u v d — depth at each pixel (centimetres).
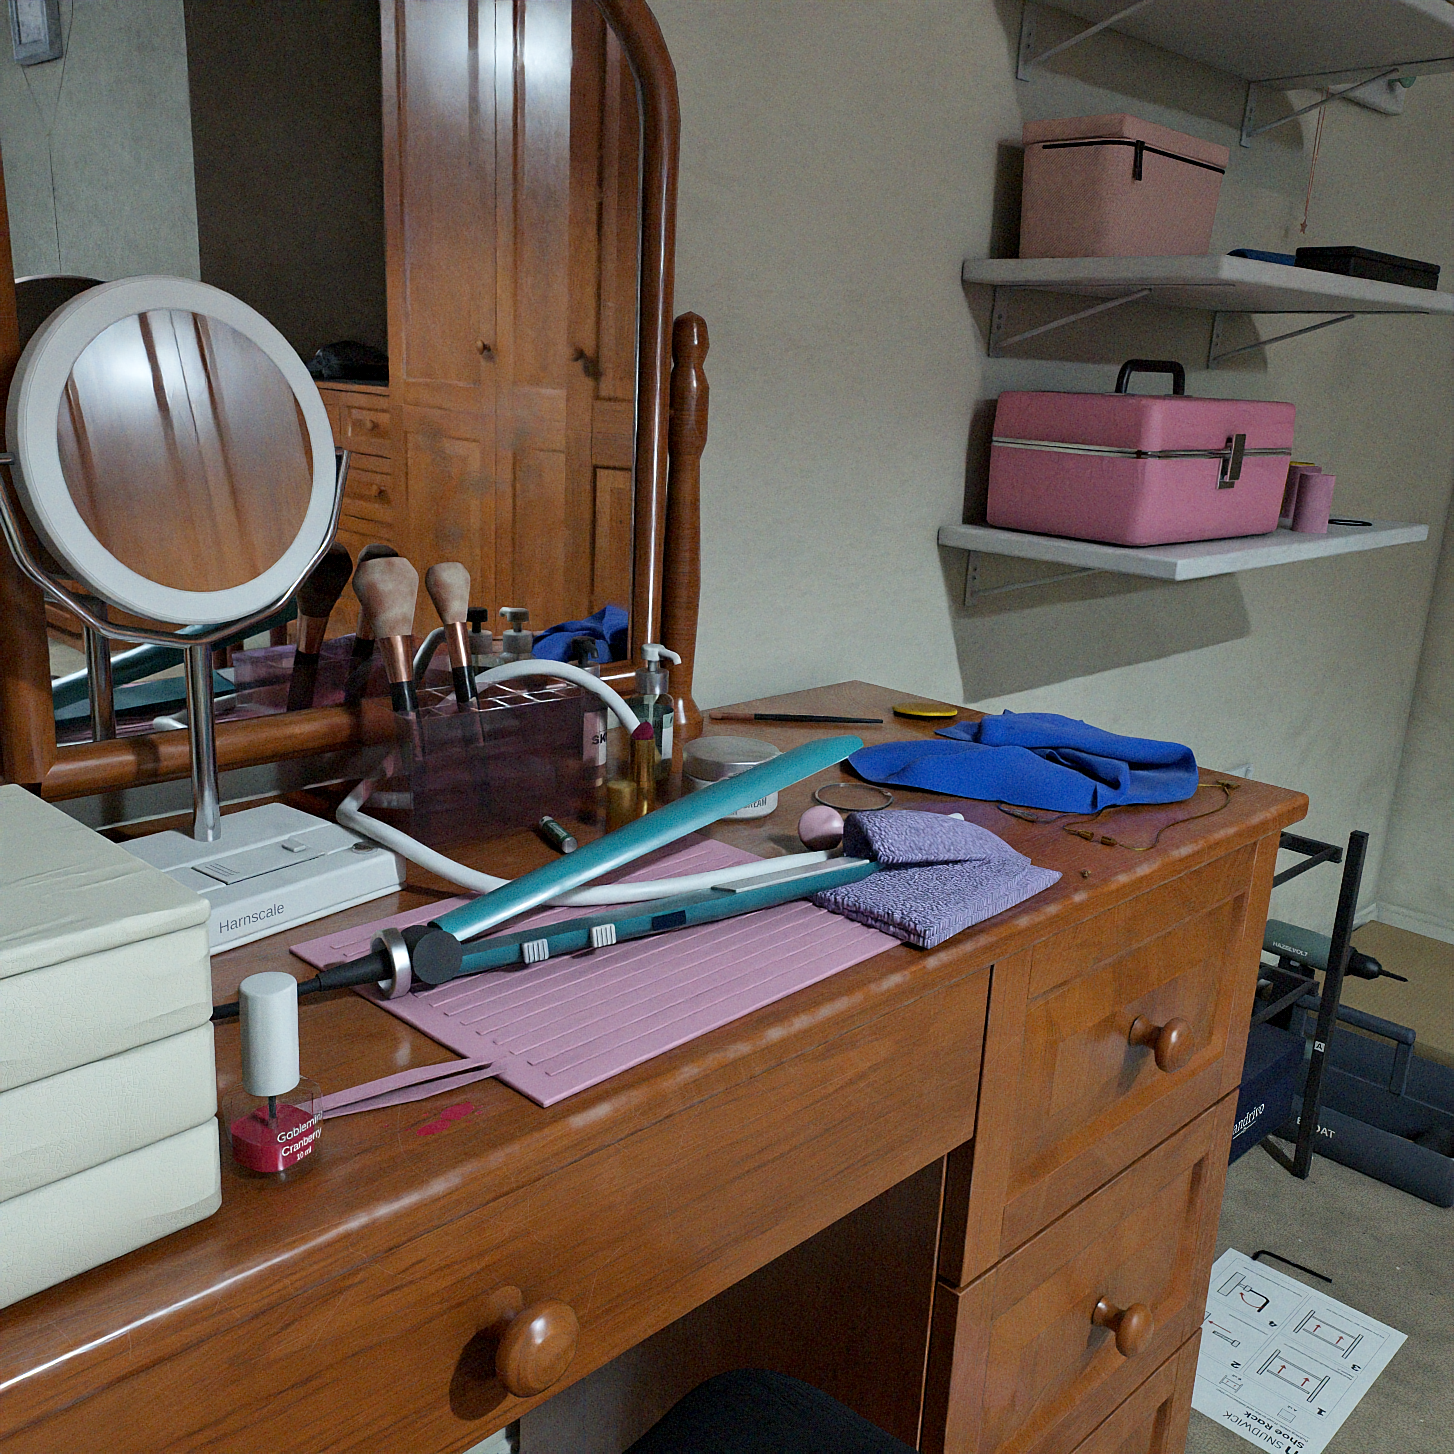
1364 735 244.0
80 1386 42.0
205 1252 46.1
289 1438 49.5
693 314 103.1
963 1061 77.8
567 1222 57.3
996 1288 86.9
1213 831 93.8
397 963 62.2
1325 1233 178.0
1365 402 211.6
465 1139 53.2
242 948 68.7
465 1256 53.6
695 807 71.8
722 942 71.4
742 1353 99.2
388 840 75.8
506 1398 57.1
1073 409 131.4
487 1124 54.3
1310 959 208.4
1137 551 128.2
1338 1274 170.1
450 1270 53.2
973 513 145.6
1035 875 81.2
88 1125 43.3
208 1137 46.5
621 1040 60.5
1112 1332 102.8
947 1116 77.8
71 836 49.4
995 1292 87.0
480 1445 123.5
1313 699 223.8
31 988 41.0
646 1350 107.6
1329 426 204.3
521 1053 59.2
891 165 124.6
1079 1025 87.6
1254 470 139.2
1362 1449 142.8
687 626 108.6
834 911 75.8
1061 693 166.9
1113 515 129.8
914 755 102.7
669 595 107.8
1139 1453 112.0
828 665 134.0
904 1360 87.6
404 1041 60.4
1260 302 150.2
